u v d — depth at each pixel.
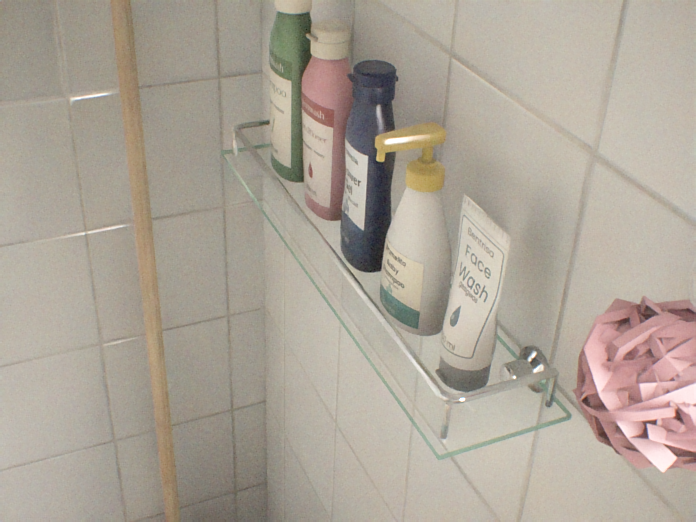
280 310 1.401
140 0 1.142
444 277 0.749
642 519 0.662
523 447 0.800
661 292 0.596
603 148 0.622
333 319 1.188
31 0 1.089
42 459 1.453
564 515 0.760
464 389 0.719
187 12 1.175
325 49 0.840
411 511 1.069
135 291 1.362
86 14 1.124
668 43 0.548
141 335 1.408
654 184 0.583
